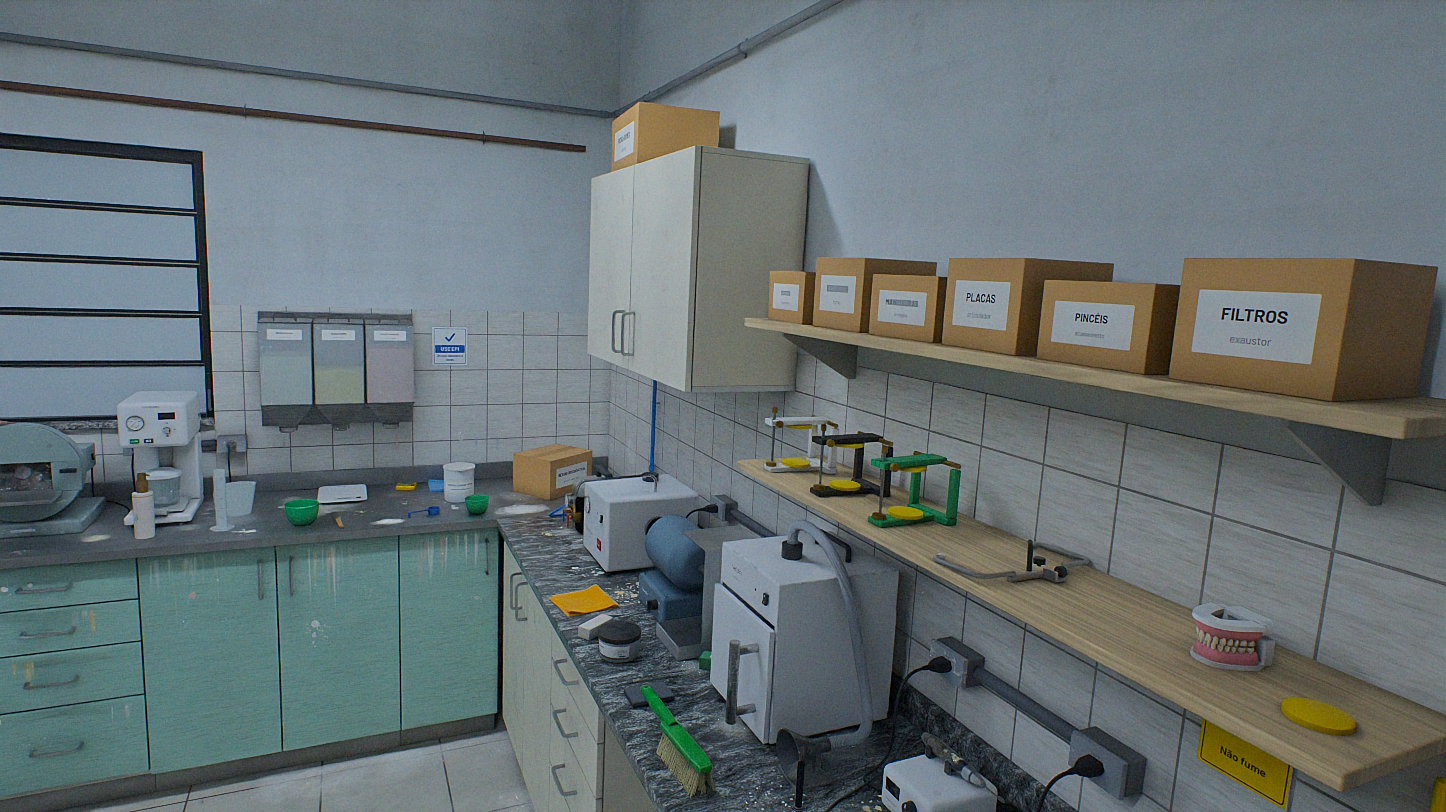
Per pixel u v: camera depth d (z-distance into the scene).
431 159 3.204
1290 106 1.016
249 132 2.938
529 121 3.336
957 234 1.572
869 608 1.619
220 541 2.564
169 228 2.943
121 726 2.551
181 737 2.627
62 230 2.816
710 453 2.646
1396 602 0.916
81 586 2.449
